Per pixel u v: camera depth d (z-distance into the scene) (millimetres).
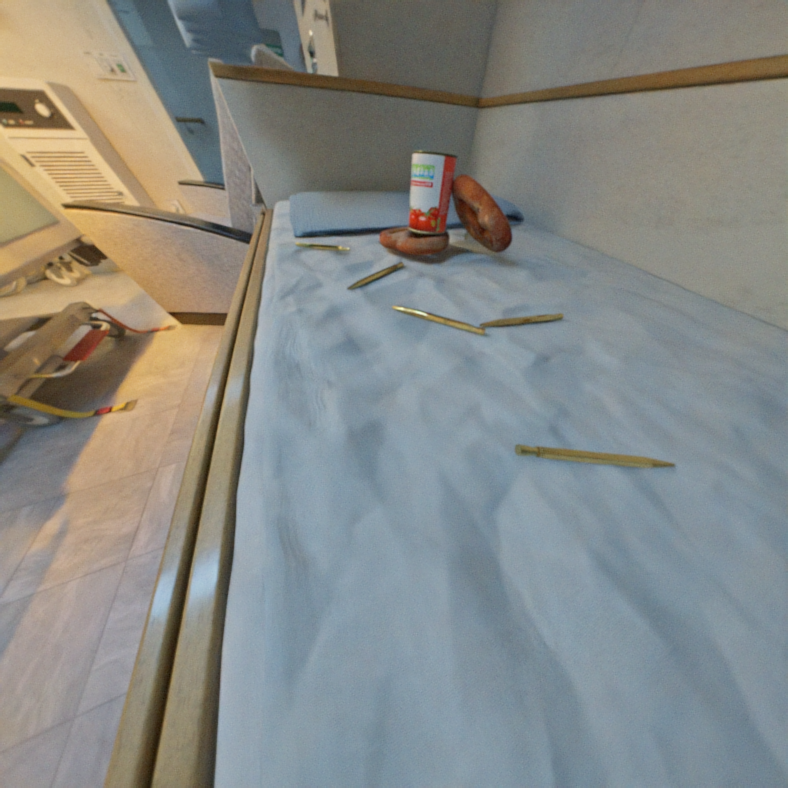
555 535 130
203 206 1284
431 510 136
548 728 85
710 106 336
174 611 122
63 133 1088
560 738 83
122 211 801
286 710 84
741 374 238
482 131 758
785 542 131
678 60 360
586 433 178
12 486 675
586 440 174
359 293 312
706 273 390
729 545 129
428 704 87
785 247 312
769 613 109
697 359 252
